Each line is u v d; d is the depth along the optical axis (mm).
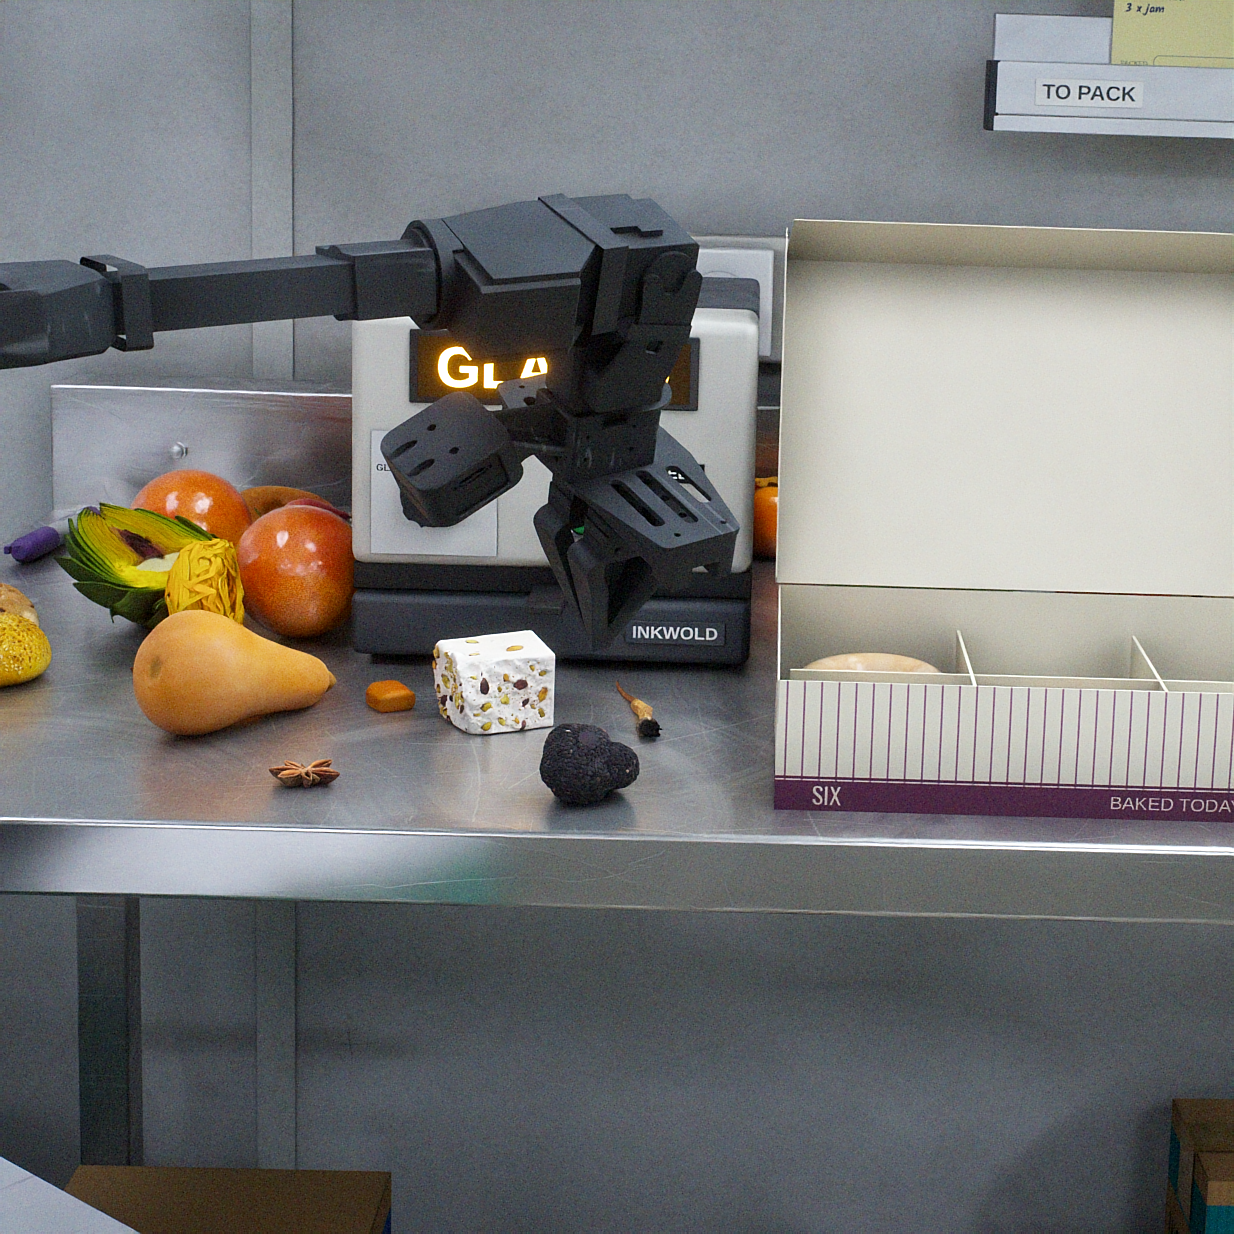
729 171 1844
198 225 1843
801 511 1356
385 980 1950
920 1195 1992
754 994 1959
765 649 1452
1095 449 1376
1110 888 1109
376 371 1352
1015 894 1108
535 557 1372
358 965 1948
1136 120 1696
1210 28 1702
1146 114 1695
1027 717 1135
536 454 1042
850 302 1410
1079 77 1690
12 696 1293
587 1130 1976
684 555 1000
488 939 1946
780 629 1342
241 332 1857
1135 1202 1997
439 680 1276
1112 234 1390
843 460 1369
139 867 1098
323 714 1278
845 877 1105
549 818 1117
